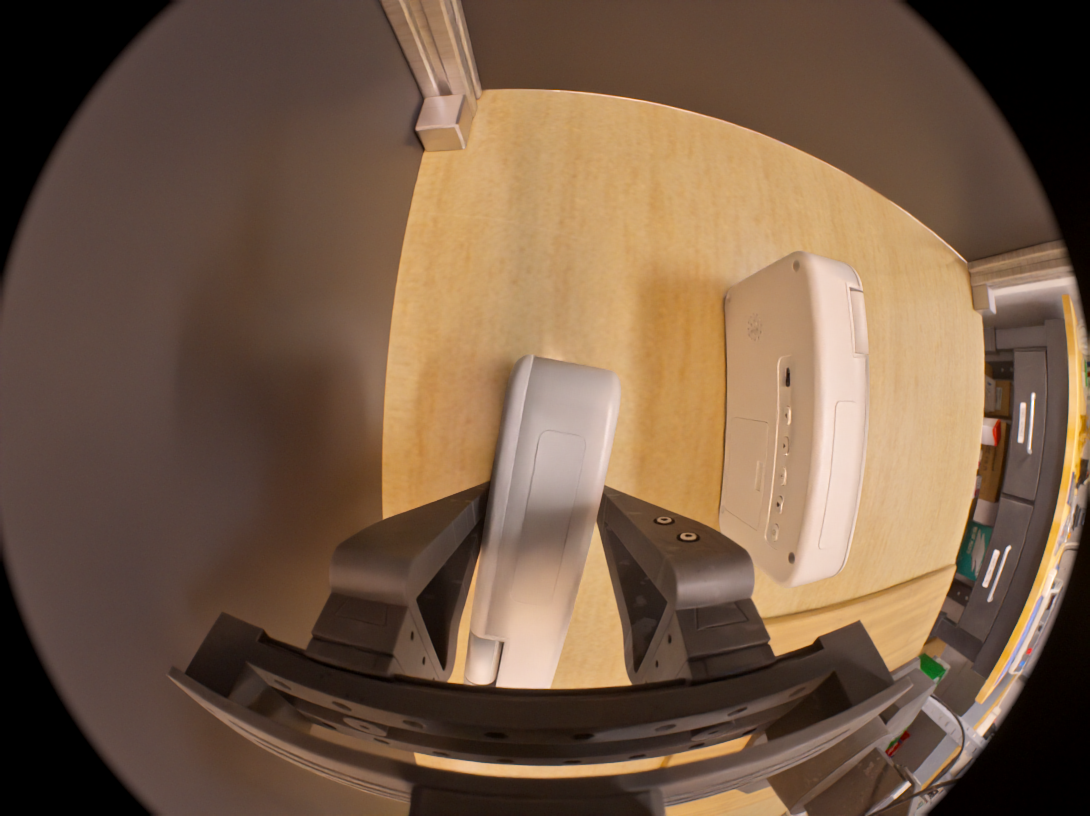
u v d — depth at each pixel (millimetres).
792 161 177
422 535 83
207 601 63
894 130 99
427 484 199
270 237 84
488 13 107
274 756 66
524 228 187
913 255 177
